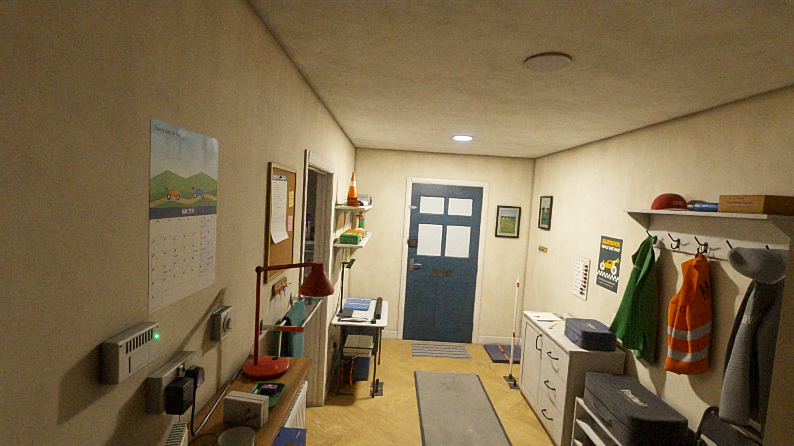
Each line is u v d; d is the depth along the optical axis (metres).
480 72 1.736
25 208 0.517
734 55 1.394
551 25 1.249
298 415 1.912
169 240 0.857
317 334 3.139
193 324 0.987
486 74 1.758
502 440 2.873
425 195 4.685
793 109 1.648
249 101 1.269
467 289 4.774
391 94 2.191
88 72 0.608
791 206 1.573
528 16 1.200
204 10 0.950
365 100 2.363
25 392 0.533
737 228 1.862
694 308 1.989
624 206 2.811
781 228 1.547
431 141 3.826
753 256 1.663
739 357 1.659
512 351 3.876
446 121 2.834
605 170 3.093
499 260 4.749
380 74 1.849
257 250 1.430
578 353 2.658
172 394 0.819
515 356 4.435
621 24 1.215
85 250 0.623
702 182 2.112
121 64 0.679
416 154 4.645
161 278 0.835
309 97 2.112
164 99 0.809
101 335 0.670
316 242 3.096
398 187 4.672
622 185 2.851
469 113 2.539
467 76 1.801
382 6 1.192
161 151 0.809
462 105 2.342
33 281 0.535
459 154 4.650
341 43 1.501
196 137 0.946
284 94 1.650
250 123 1.289
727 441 1.814
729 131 1.960
